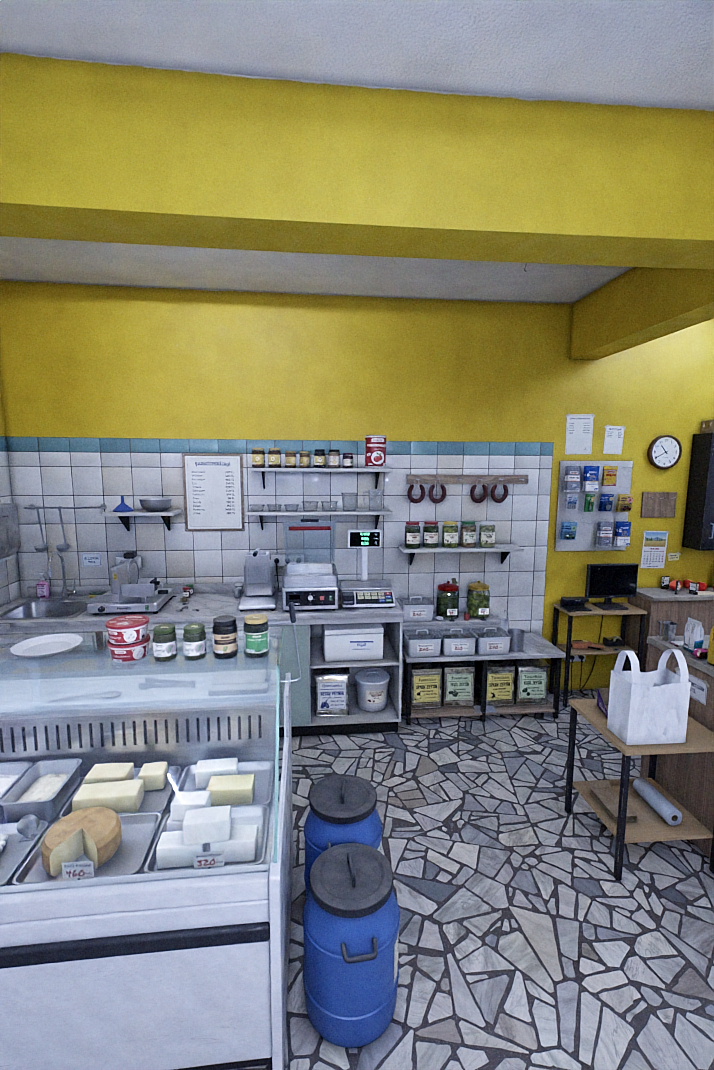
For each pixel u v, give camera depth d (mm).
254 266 3079
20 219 1664
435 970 1889
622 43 1459
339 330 3619
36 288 3389
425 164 1662
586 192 1726
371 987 1613
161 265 3079
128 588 3202
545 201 1716
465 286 3405
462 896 2205
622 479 3980
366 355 3662
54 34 1442
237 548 3764
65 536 3629
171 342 3518
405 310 3645
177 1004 1469
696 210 1771
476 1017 1735
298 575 3618
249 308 3538
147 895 1412
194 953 1452
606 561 4079
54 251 2898
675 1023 1730
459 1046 1652
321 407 3682
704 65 1542
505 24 1394
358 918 1601
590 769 3120
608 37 1439
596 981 1858
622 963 1926
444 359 3722
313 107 1606
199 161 1595
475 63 1526
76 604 3540
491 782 2982
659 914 2133
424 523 3781
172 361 3536
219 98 1576
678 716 2256
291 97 1596
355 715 3515
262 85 1583
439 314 3673
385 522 3849
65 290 3408
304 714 3372
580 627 4139
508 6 1341
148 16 1378
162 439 3601
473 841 2520
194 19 1385
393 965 1678
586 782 2702
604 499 3915
